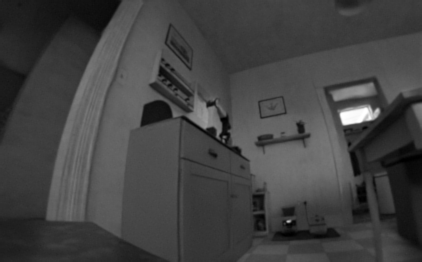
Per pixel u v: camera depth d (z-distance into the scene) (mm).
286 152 2388
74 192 612
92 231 199
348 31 2141
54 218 527
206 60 2360
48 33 1930
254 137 2678
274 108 2673
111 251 134
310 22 2099
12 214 702
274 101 2710
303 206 2045
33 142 906
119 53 964
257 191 2217
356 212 2381
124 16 1024
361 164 871
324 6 1828
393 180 1043
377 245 682
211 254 802
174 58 1606
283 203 2174
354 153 3568
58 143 1075
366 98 3870
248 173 1675
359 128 3765
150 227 698
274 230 2082
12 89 2448
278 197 2231
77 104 737
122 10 1026
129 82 1052
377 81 2044
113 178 836
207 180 928
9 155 757
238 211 1270
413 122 387
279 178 2313
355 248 968
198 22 2185
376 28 1990
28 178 839
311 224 1798
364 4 981
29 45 2030
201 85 2067
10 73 2410
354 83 2265
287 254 1141
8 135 764
